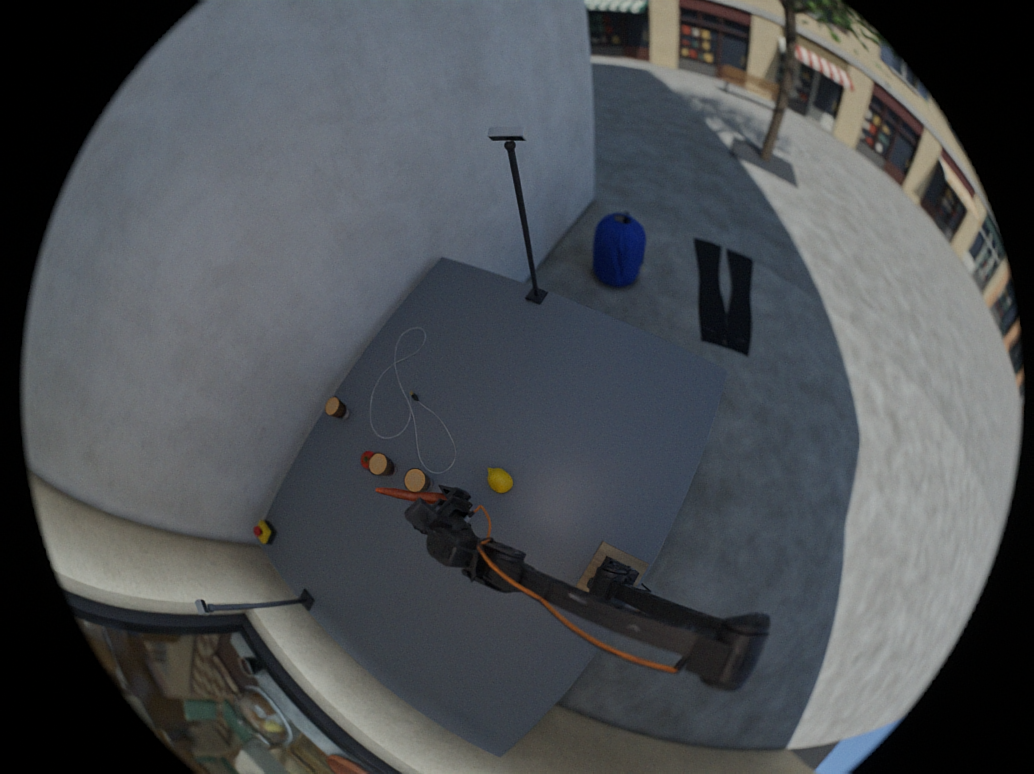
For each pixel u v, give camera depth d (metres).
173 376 0.506
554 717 0.964
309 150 0.595
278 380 0.894
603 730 0.922
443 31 0.602
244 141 0.403
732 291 1.933
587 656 0.637
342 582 0.795
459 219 1.331
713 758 0.598
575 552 0.767
